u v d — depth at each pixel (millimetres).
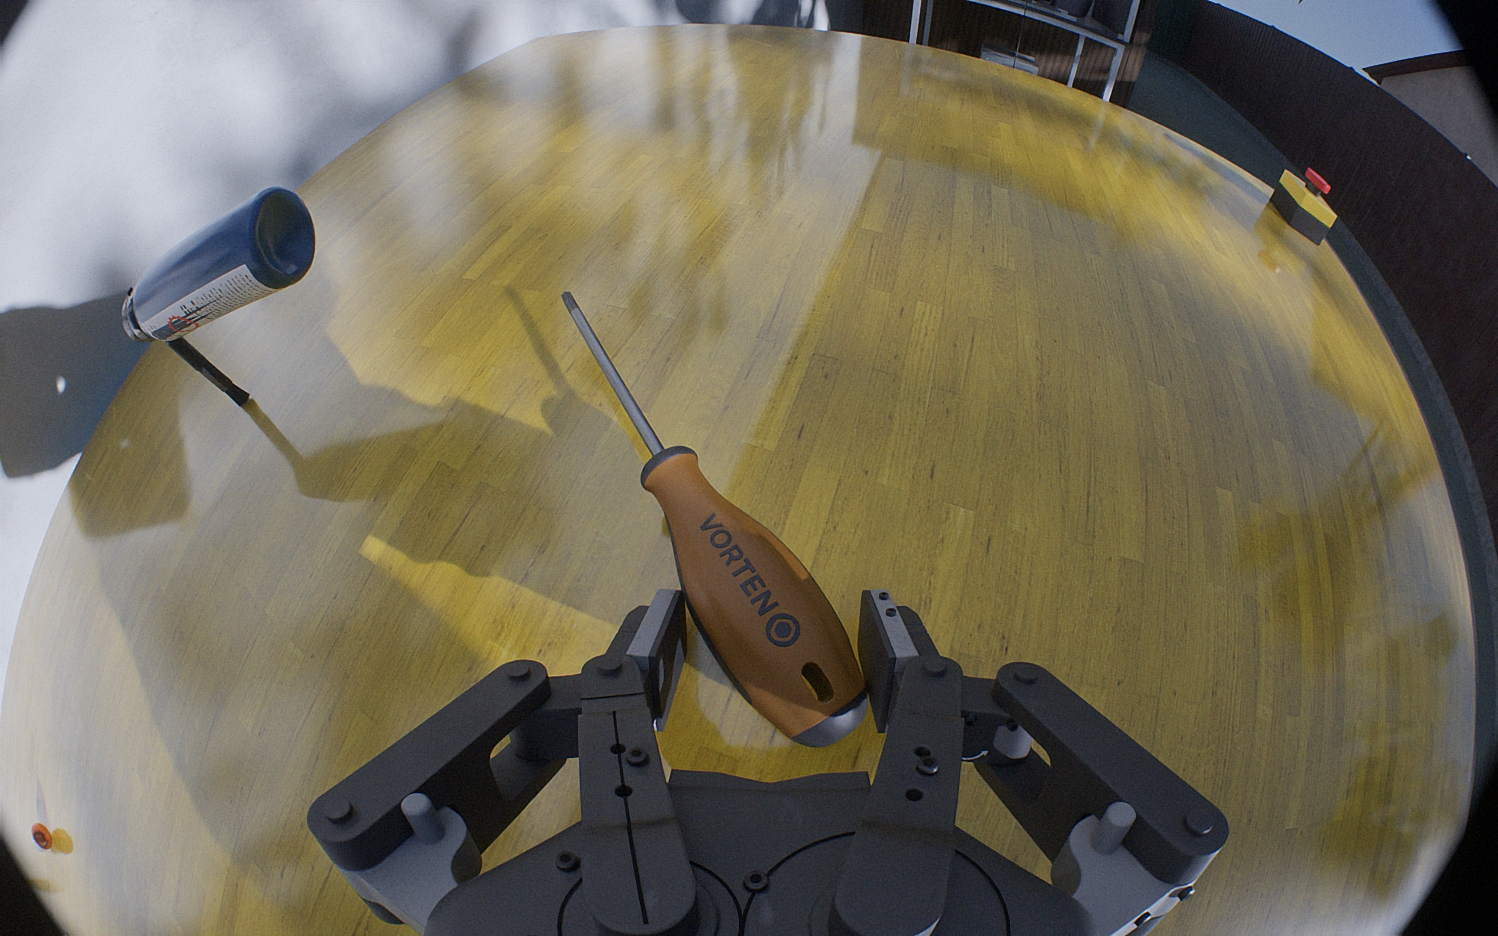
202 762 103
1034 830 63
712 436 183
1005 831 104
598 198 282
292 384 217
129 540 162
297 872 89
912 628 115
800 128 329
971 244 244
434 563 159
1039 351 200
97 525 167
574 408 193
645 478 148
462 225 283
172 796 89
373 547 163
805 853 50
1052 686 77
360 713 128
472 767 67
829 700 108
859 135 321
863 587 150
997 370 195
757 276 231
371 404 203
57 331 173
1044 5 1524
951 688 82
